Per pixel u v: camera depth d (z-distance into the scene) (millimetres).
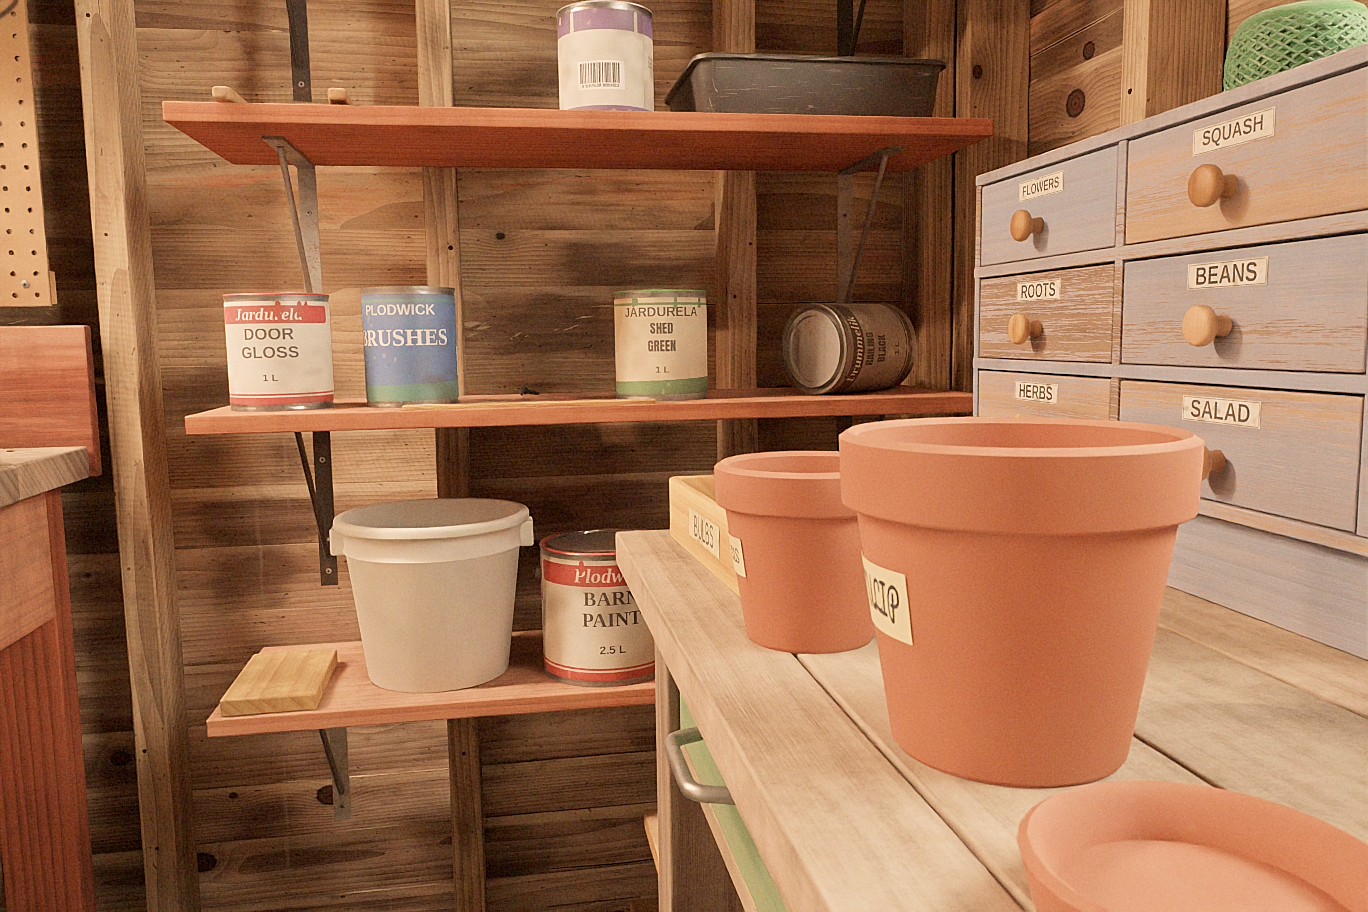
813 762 402
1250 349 568
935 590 371
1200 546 631
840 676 502
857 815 357
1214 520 618
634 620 1199
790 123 1150
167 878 1390
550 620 1221
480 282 1468
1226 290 585
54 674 1248
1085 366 728
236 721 1119
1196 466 364
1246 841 315
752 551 538
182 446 1421
